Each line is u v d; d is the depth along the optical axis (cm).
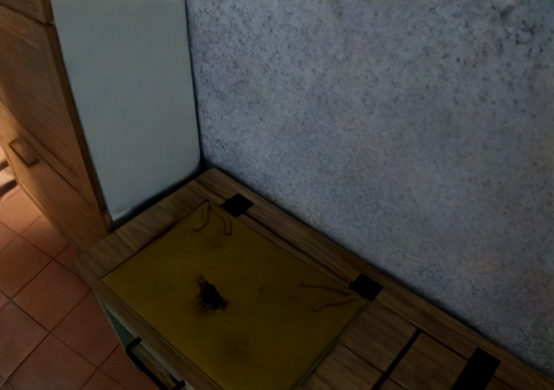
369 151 69.9
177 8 77.1
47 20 59.6
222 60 82.2
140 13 71.7
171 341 67.9
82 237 115.9
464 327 72.4
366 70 62.0
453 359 68.1
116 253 82.8
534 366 67.9
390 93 61.4
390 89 61.0
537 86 46.1
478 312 71.3
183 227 83.7
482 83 51.0
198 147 101.1
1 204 156.9
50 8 58.9
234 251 79.7
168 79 84.3
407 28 54.0
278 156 86.3
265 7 68.0
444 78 54.3
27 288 130.2
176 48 81.9
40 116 86.1
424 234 71.1
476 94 52.4
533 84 46.4
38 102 82.3
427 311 74.8
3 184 164.8
